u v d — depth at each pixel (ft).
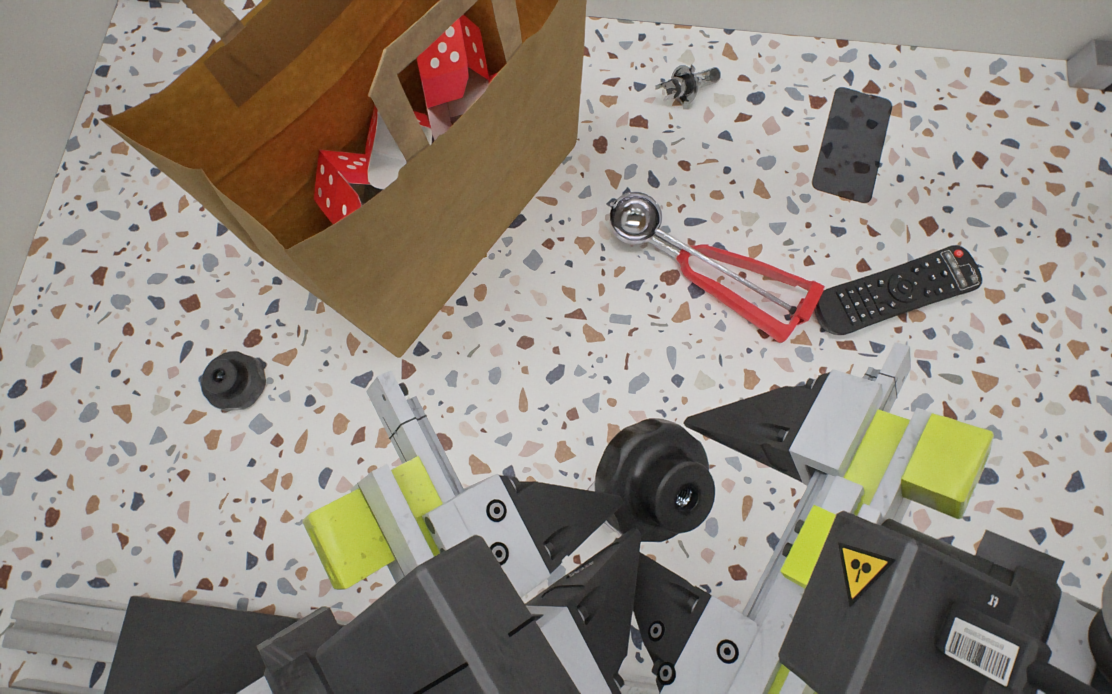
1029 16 2.093
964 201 2.125
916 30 2.210
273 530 1.887
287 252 1.180
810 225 2.111
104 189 2.187
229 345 2.037
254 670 1.621
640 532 0.934
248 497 1.913
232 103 1.431
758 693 0.664
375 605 0.399
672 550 1.855
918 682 0.436
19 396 2.005
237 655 1.631
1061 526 1.855
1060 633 0.558
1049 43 2.193
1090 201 2.117
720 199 2.141
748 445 0.882
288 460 1.940
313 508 1.902
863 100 2.228
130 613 1.692
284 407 1.982
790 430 0.820
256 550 1.874
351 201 1.661
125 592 1.849
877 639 0.421
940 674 0.443
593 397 1.975
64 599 1.799
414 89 2.040
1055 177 2.142
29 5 2.029
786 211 2.126
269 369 2.014
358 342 2.032
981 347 1.996
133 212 2.163
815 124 2.208
